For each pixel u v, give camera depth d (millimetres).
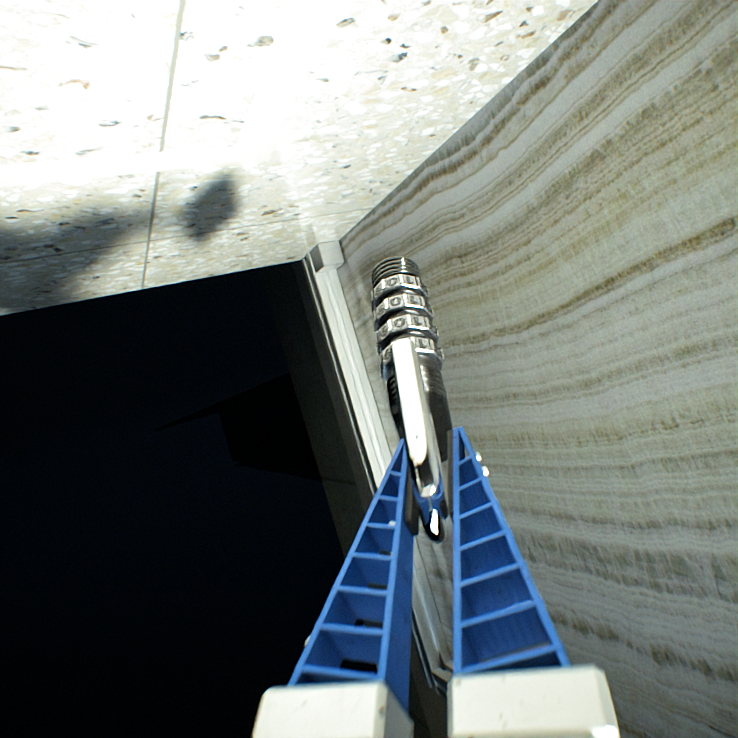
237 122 396
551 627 102
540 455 547
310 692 106
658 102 357
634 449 445
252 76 345
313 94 389
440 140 547
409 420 144
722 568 401
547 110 435
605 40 378
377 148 520
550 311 487
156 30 280
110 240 549
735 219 334
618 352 435
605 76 384
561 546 554
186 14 275
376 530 142
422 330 205
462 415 652
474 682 97
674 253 374
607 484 480
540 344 508
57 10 248
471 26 362
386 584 138
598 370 457
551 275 475
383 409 836
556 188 447
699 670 442
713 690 435
